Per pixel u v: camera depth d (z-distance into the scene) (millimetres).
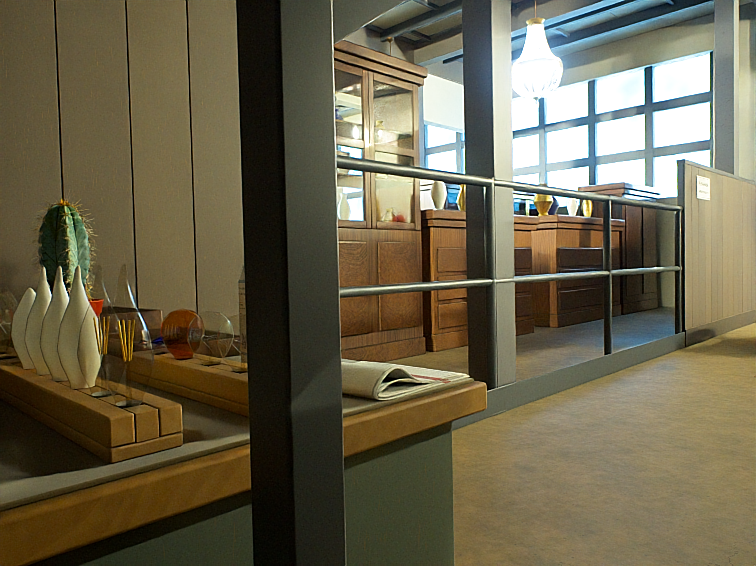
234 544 418
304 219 314
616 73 7538
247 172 326
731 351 3844
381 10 377
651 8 6528
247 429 443
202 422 465
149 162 1373
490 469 1790
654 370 3270
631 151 7498
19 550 308
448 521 594
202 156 1468
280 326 309
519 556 1264
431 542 575
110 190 1311
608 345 3215
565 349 4086
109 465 369
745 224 5149
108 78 1306
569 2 5971
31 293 563
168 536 383
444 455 588
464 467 1813
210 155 1484
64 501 325
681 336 4001
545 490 1619
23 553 310
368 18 369
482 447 2001
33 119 1201
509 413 2432
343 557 337
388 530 531
